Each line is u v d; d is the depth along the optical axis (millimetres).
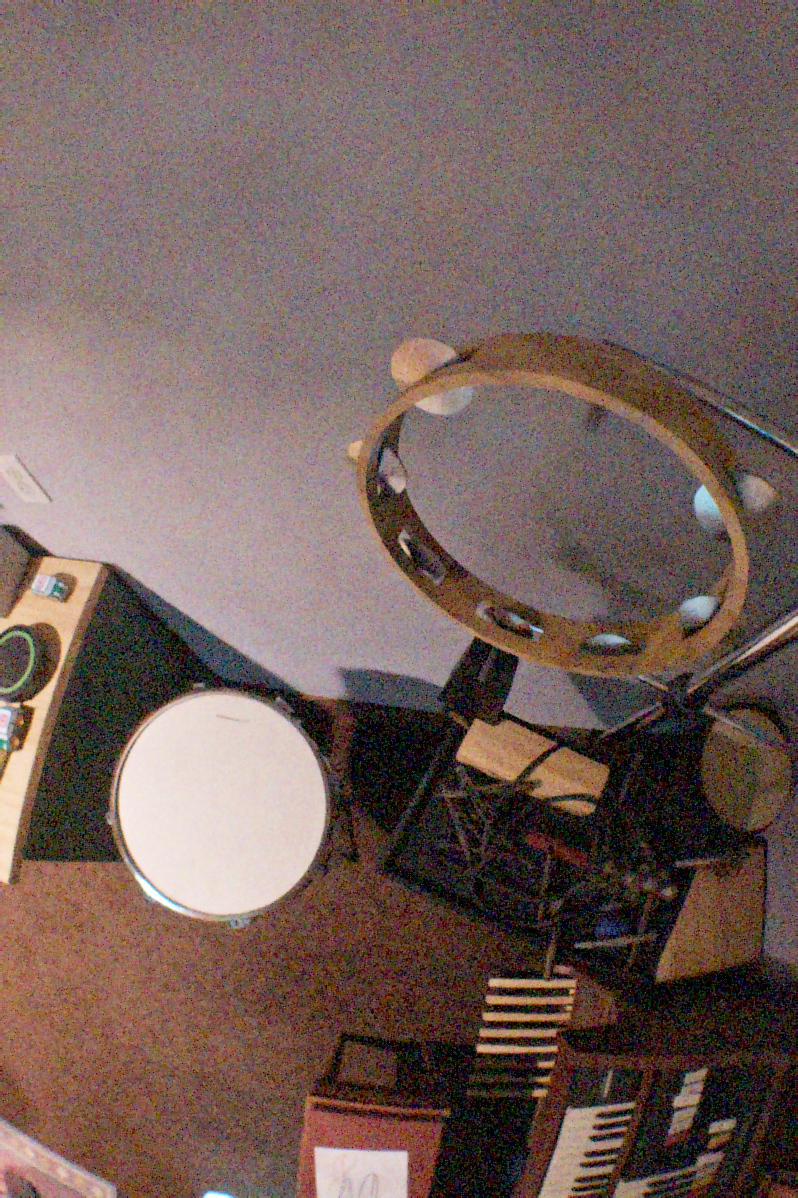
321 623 907
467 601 400
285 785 697
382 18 129
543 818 596
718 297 258
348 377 403
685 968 766
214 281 318
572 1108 472
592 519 525
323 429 467
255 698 749
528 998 1063
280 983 1159
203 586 839
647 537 533
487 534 586
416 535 383
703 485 202
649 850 525
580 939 518
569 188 221
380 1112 651
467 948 1211
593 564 604
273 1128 902
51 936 1161
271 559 718
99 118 173
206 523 651
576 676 966
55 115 159
